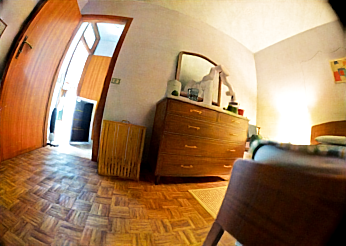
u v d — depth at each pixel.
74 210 0.477
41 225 0.245
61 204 0.469
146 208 0.718
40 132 1.093
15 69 0.465
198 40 1.759
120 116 1.469
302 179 0.145
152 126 1.577
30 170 0.593
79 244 0.273
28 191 0.386
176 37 1.652
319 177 0.100
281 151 0.261
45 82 1.027
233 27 1.696
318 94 0.816
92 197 0.674
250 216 0.252
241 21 1.462
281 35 1.253
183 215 0.685
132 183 1.064
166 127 1.110
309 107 1.003
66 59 1.512
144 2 1.488
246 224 0.250
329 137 0.489
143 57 1.527
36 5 0.351
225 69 1.323
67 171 0.890
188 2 1.401
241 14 1.302
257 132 1.878
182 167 1.154
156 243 0.415
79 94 2.492
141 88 1.532
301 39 0.896
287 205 0.158
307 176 0.134
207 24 1.826
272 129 1.731
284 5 0.620
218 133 1.262
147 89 1.552
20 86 0.601
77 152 1.504
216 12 1.472
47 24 0.619
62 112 4.681
